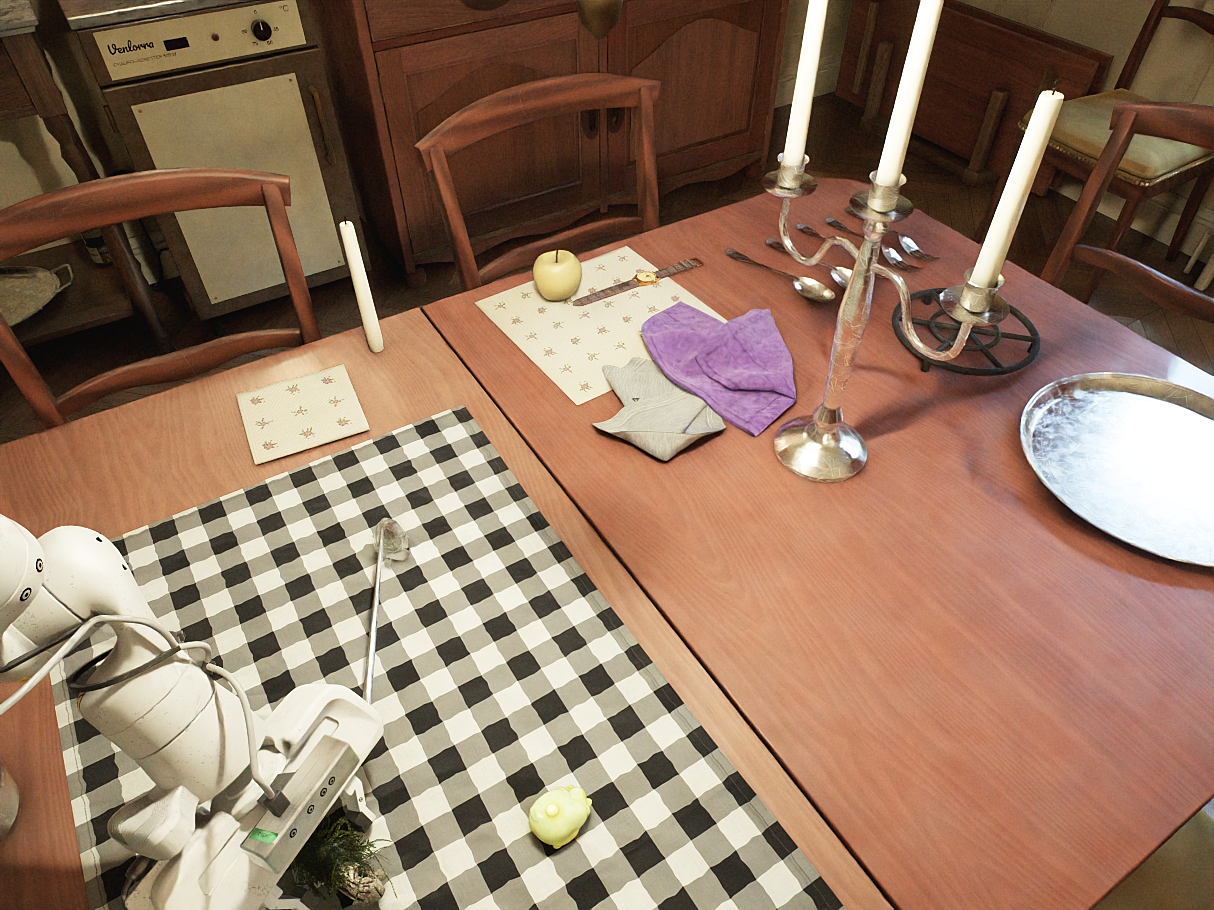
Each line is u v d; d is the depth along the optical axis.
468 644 0.824
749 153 2.977
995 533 0.927
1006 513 0.948
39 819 0.704
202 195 1.163
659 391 1.089
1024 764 0.739
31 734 0.757
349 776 0.608
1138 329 2.444
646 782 0.726
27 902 0.658
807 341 1.174
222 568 0.890
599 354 1.151
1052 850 0.687
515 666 0.806
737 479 0.985
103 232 2.026
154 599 0.861
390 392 1.095
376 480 0.981
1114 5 2.655
